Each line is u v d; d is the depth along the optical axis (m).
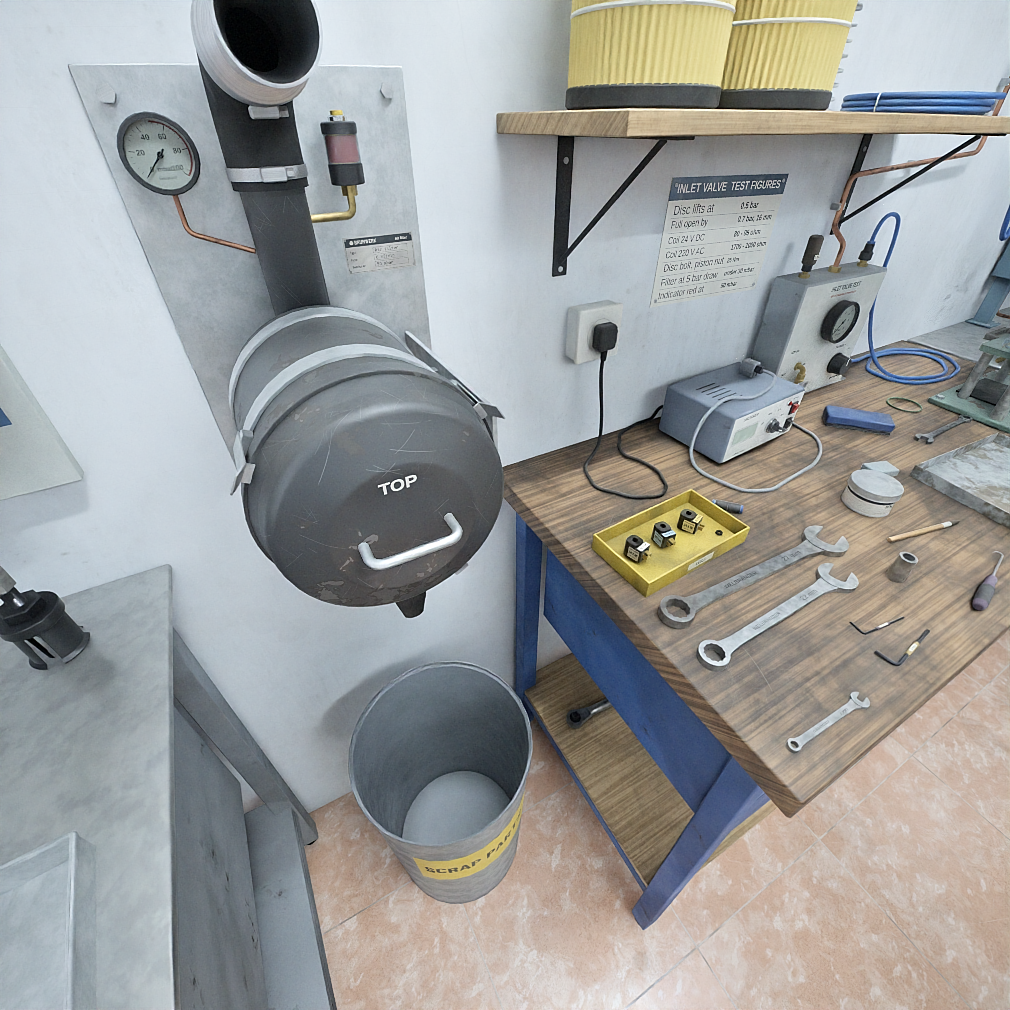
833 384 1.118
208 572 0.705
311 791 1.152
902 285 1.189
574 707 1.203
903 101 0.649
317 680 0.947
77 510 0.575
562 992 0.942
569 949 0.993
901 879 1.072
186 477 0.617
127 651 0.550
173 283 0.497
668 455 0.891
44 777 0.442
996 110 0.969
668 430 0.926
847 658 0.555
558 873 1.098
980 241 1.260
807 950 0.983
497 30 0.516
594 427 0.932
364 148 0.513
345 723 1.068
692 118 0.424
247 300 0.538
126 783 0.439
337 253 0.556
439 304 0.653
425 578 0.420
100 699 0.504
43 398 0.501
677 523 0.727
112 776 0.443
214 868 0.641
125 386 0.531
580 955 0.986
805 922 1.019
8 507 0.538
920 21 0.775
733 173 0.765
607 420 0.939
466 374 0.733
